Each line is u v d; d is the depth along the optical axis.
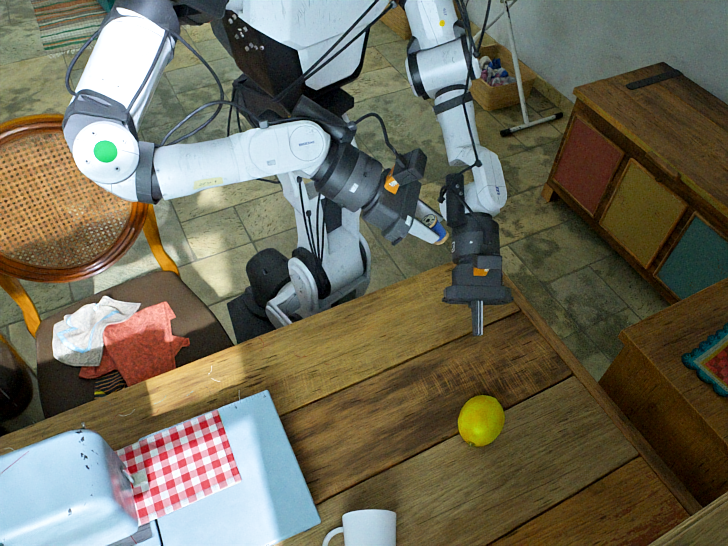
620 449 0.985
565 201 2.392
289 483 0.858
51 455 0.653
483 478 0.947
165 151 0.758
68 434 0.673
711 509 0.465
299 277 1.346
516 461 0.967
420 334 1.125
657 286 2.093
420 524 0.898
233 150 0.778
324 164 0.818
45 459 0.650
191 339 1.448
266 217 2.386
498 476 0.950
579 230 2.391
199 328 1.474
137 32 0.726
